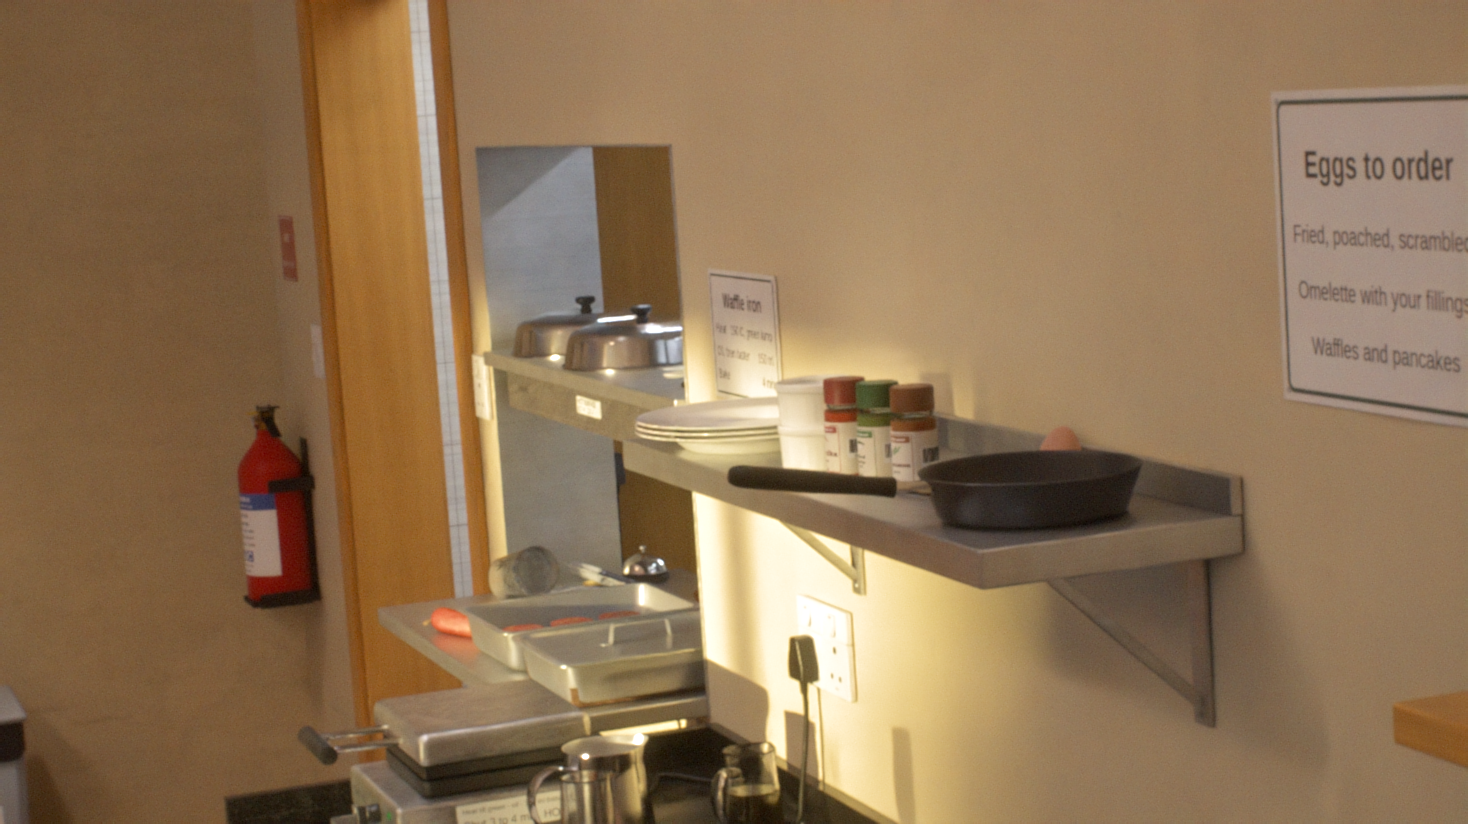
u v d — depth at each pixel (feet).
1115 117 8.328
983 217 9.266
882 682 10.525
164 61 20.711
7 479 20.571
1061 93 8.641
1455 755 5.571
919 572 10.084
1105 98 8.374
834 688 10.909
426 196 21.519
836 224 10.482
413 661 19.573
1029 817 9.414
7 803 19.344
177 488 21.032
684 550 16.742
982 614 9.605
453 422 21.758
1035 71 8.793
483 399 15.521
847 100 10.257
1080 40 8.486
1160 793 8.504
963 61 9.285
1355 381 7.217
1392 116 6.931
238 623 21.292
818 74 10.495
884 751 10.578
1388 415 7.115
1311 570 7.546
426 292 19.409
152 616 21.050
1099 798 8.901
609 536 15.690
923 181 9.692
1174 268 8.086
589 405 13.842
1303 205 7.365
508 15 14.374
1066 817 9.143
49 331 20.585
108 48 20.555
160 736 21.153
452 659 13.714
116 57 20.581
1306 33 7.289
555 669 12.507
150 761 21.142
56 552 20.748
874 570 10.485
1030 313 9.009
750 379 11.496
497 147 14.790
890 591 10.359
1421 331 6.910
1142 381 8.342
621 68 12.713
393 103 19.165
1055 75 8.667
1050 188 8.781
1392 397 7.063
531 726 10.985
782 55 10.821
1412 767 7.175
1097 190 8.485
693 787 11.896
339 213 19.099
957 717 9.897
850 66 10.196
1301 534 7.576
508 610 14.001
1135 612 8.538
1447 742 5.593
